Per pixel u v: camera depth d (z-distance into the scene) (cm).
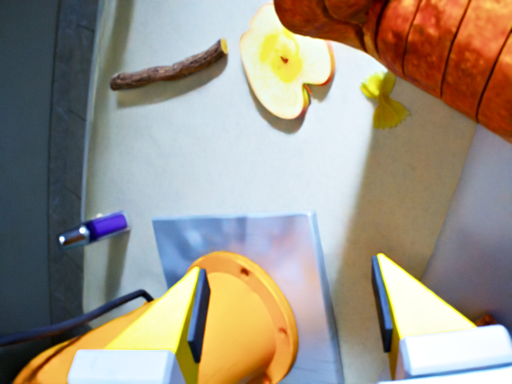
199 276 16.7
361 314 36.2
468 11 13.5
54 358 29.2
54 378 27.7
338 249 36.2
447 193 30.0
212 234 42.7
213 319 36.0
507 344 11.4
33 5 152.7
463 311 30.9
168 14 41.5
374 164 32.8
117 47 46.9
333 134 34.2
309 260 36.8
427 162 30.4
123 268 55.2
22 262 197.6
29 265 201.4
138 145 48.1
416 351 11.7
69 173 193.8
